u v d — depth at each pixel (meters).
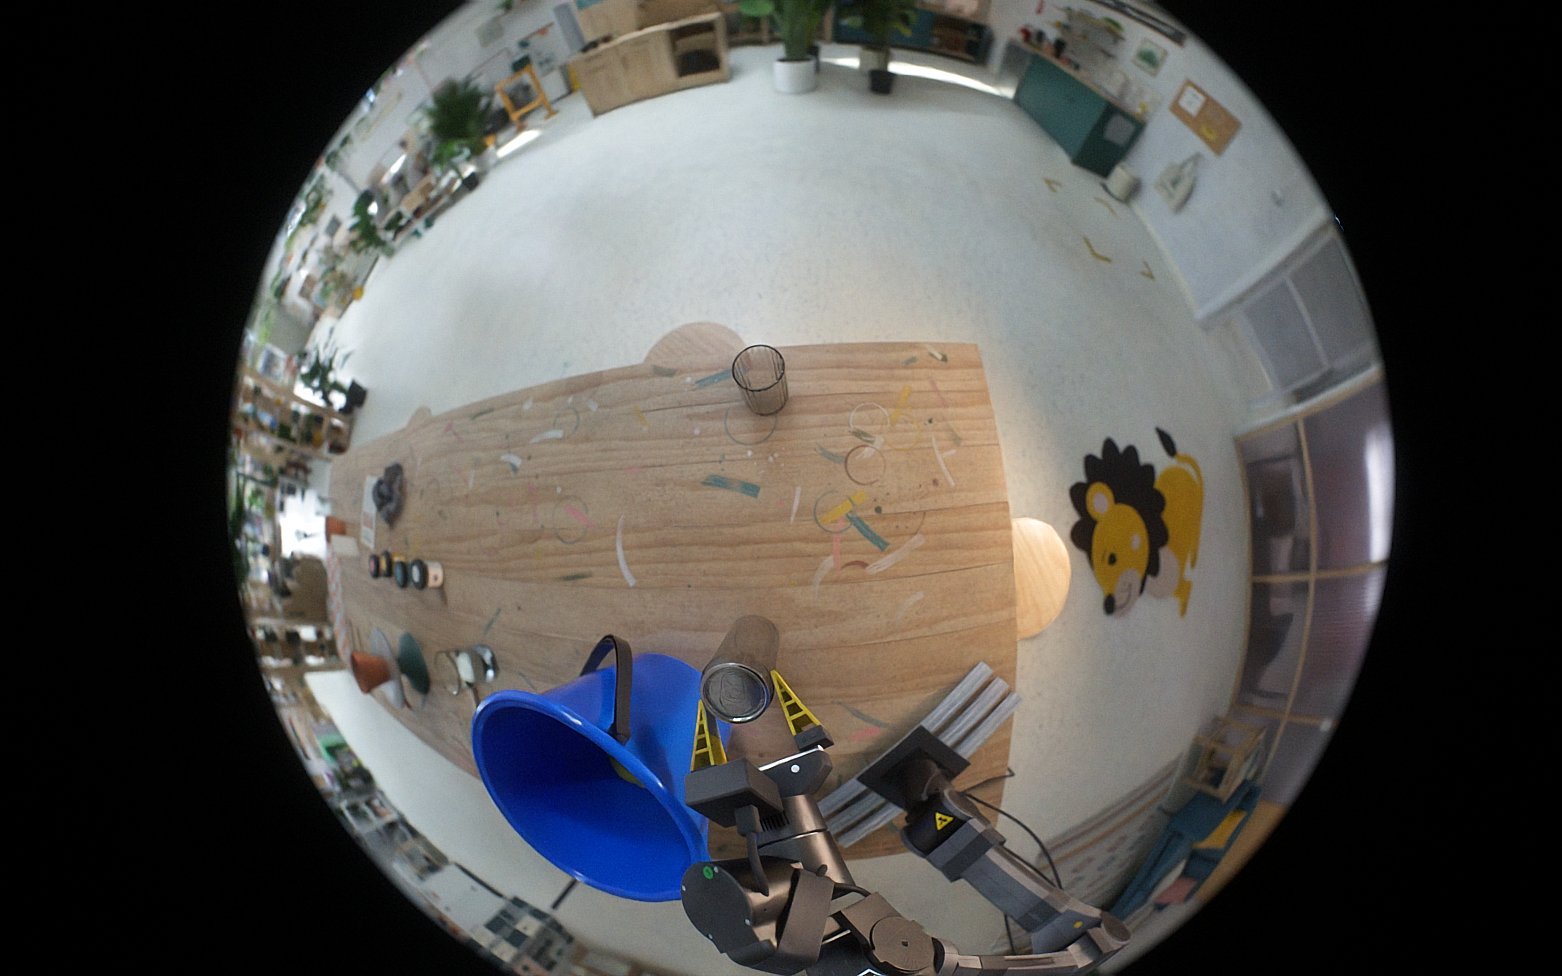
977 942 0.649
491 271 1.545
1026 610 0.745
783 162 1.639
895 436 0.511
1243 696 0.911
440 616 0.441
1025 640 1.149
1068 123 1.558
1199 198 0.936
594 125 1.951
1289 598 1.021
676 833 0.260
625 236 1.526
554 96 2.290
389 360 1.464
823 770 0.196
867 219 1.524
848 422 0.514
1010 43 1.382
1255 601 1.082
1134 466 1.267
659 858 0.213
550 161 1.835
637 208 1.576
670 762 0.236
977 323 1.403
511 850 0.782
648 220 1.547
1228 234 0.831
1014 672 0.441
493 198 1.791
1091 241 1.580
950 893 0.849
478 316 1.467
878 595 0.468
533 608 0.456
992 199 1.603
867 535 0.484
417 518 0.480
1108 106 1.030
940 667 0.447
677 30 1.387
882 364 0.533
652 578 0.471
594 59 1.259
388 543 0.464
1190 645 1.083
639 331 1.395
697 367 0.532
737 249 1.480
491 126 2.091
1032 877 0.146
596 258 1.500
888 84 1.807
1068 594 1.179
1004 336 1.394
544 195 1.695
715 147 1.700
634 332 1.394
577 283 1.468
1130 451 1.281
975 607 0.463
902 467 0.502
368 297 1.769
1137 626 1.133
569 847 0.180
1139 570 1.173
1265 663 0.753
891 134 1.740
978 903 0.800
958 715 0.430
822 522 0.487
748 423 0.514
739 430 0.512
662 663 0.412
